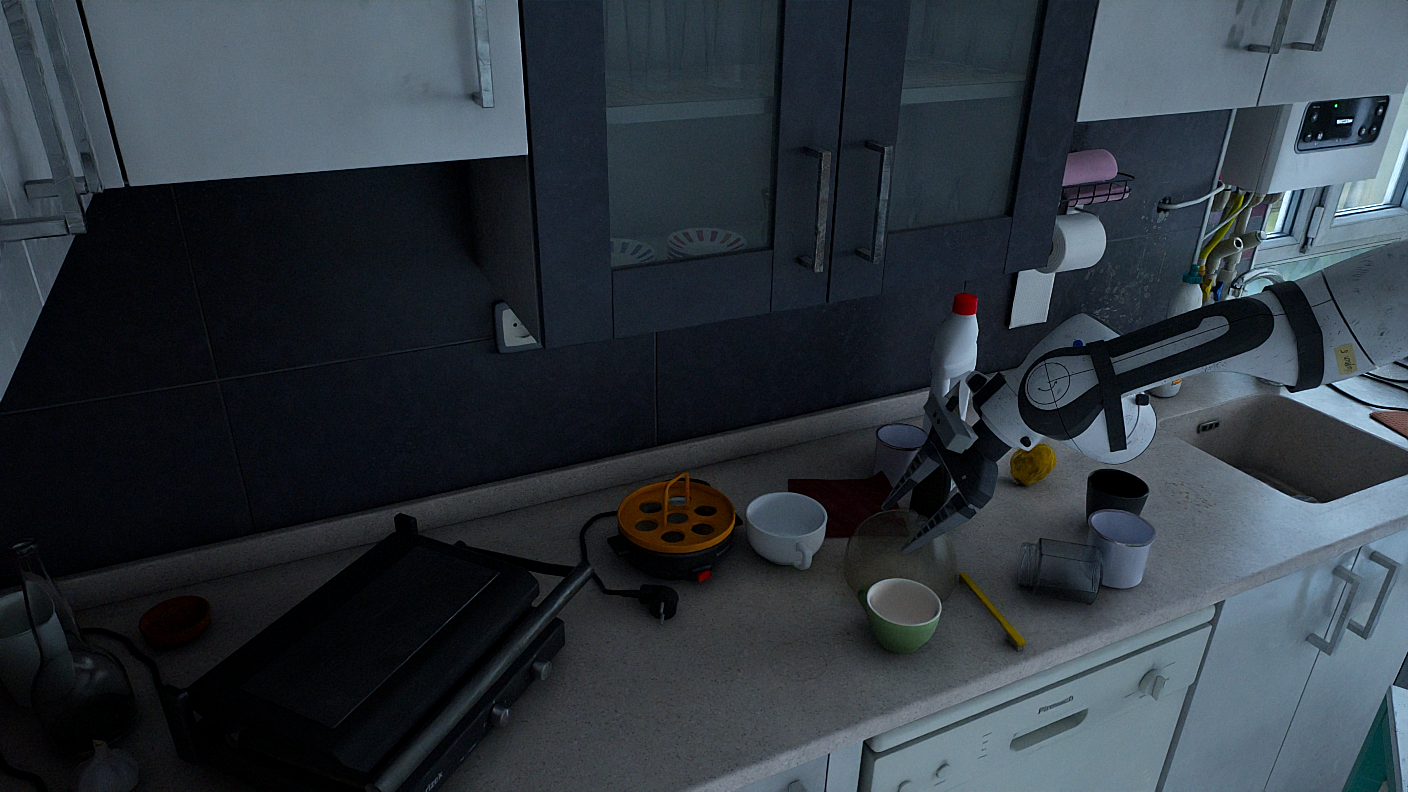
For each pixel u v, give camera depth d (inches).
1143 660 51.33
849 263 45.17
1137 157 68.62
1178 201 72.52
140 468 46.99
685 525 51.08
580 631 46.95
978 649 46.13
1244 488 60.13
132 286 43.51
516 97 35.16
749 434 62.33
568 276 39.06
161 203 42.65
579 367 55.53
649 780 38.71
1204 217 74.55
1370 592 61.50
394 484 53.42
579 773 38.98
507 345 52.51
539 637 43.47
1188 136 70.05
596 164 37.60
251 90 31.31
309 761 33.72
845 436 65.74
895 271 46.63
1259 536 55.26
